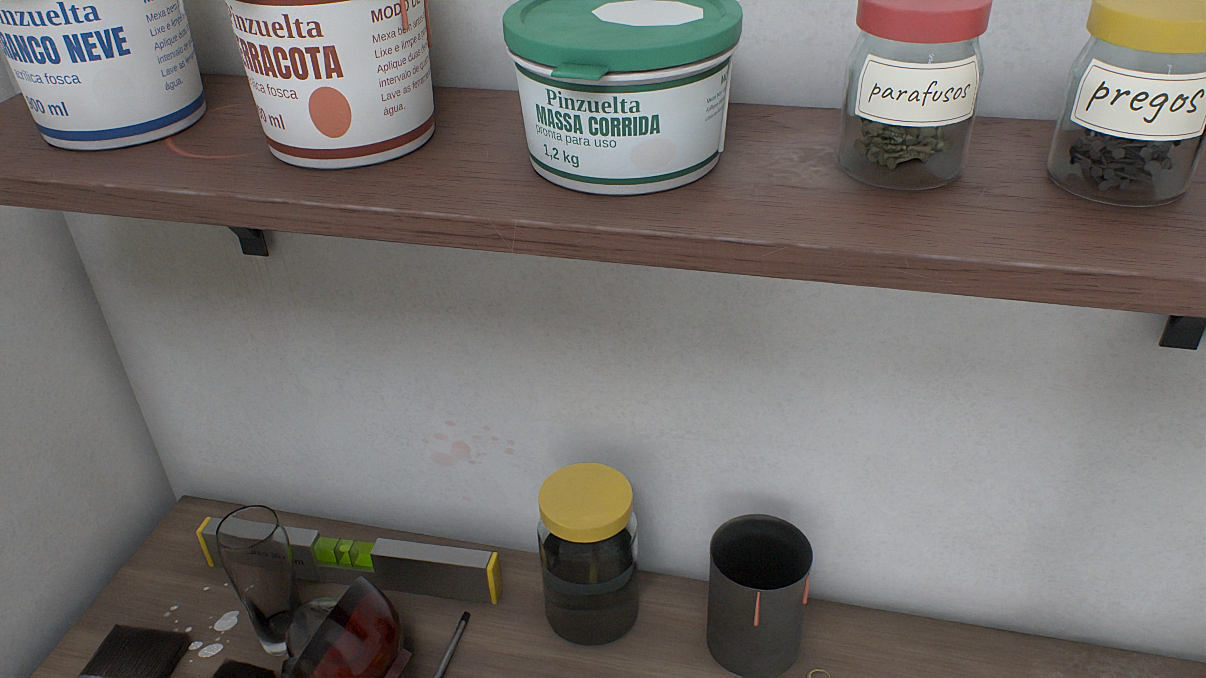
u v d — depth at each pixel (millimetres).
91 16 571
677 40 490
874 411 779
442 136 618
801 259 492
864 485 825
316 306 861
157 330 928
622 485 824
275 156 602
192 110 644
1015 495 792
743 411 811
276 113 567
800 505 856
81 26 571
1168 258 464
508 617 900
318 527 1004
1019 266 466
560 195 543
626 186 533
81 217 869
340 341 878
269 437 978
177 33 619
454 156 592
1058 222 497
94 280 911
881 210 514
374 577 924
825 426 799
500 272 791
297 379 920
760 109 636
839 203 523
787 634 811
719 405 814
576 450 884
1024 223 497
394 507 993
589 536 789
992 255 472
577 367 828
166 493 1058
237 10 537
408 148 594
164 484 1053
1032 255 470
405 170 578
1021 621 871
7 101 701
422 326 844
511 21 527
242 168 589
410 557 899
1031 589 846
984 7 482
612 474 835
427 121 604
